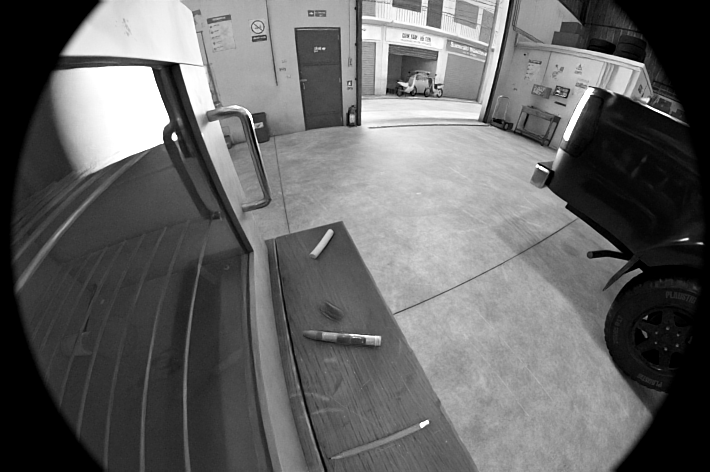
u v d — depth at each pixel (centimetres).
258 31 253.6
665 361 43.2
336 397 19.2
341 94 385.3
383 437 16.1
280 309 27.1
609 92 56.4
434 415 17.4
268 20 244.7
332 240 37.5
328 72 346.3
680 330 38.9
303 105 374.3
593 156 74.7
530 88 421.7
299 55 307.0
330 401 18.9
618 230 72.5
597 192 78.6
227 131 348.2
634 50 164.4
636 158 54.8
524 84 432.3
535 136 432.4
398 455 14.7
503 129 505.5
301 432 16.3
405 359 22.3
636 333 63.9
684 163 34.2
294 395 19.1
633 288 65.0
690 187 33.9
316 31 286.3
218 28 224.6
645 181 53.6
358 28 295.7
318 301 28.2
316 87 358.9
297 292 29.3
